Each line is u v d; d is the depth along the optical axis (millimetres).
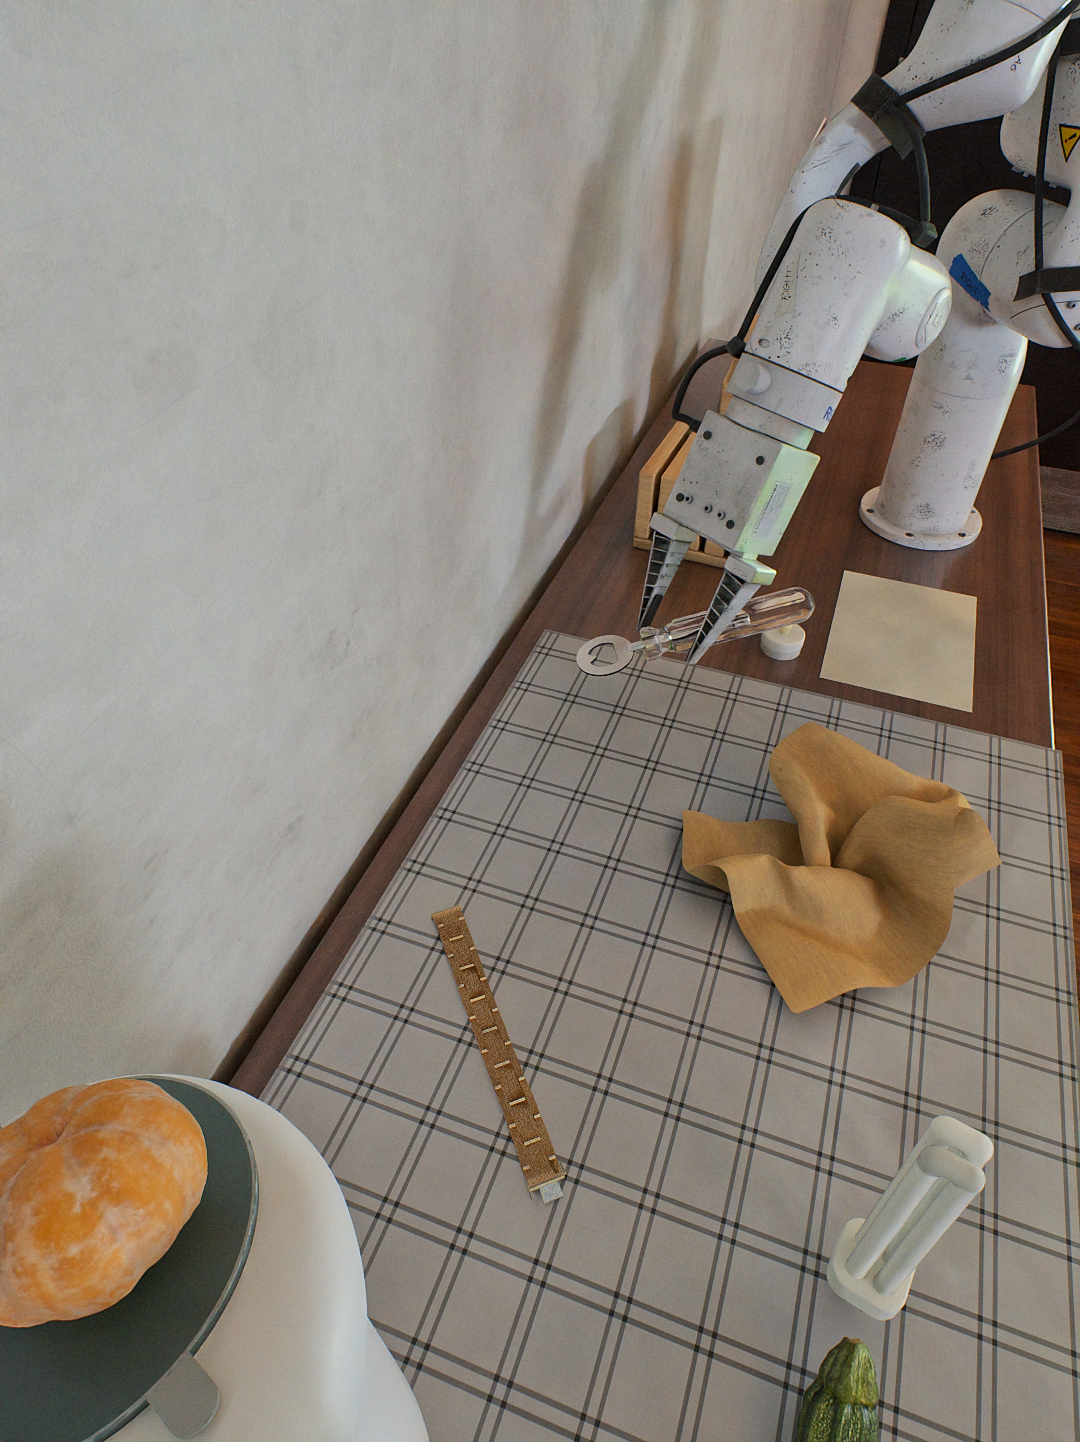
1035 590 913
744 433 644
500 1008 569
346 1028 558
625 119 817
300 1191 259
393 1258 467
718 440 658
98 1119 232
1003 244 774
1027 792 711
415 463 592
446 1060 544
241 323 400
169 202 345
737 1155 507
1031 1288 462
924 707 783
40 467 319
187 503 395
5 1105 381
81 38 294
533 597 911
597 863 653
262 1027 584
